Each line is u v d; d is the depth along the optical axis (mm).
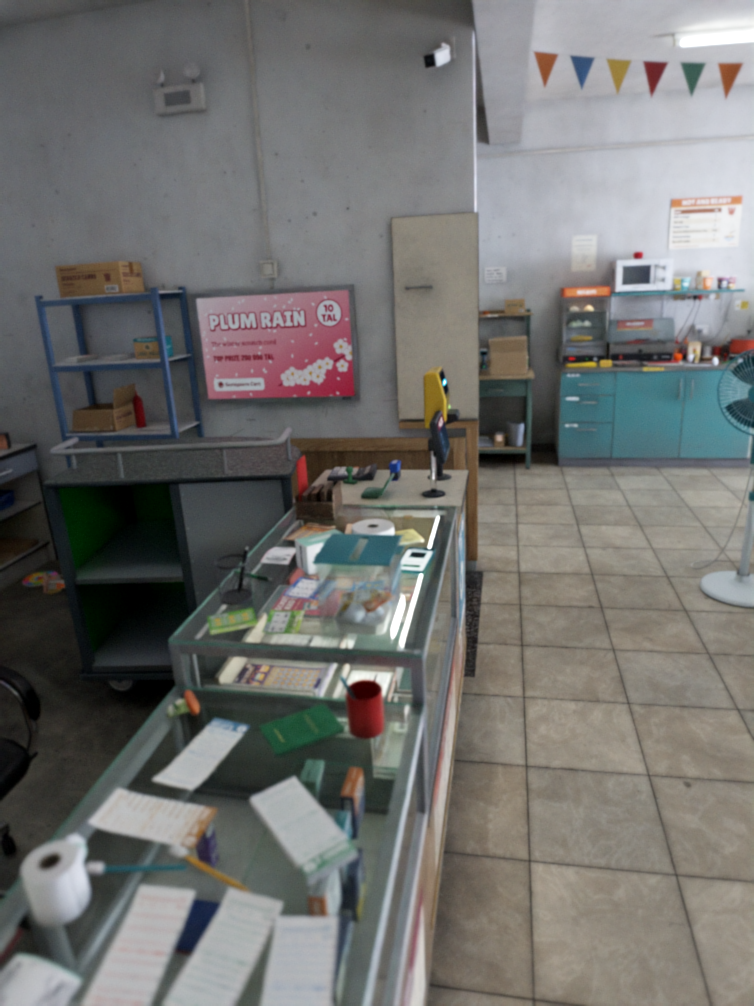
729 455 5387
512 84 3807
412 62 3001
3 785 1619
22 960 805
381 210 3236
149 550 2757
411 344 3365
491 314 5765
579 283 5728
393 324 3403
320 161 3215
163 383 3751
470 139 3060
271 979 778
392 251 3248
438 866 1639
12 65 3336
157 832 1009
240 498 2367
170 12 3119
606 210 5503
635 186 5404
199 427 3748
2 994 761
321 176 3237
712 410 5301
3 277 3727
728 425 5314
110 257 3571
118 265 3281
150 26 3156
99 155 3404
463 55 2953
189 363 3636
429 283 3260
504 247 5749
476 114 5455
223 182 3333
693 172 5290
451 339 3320
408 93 3046
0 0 2980
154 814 1045
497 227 5708
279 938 827
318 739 1200
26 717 1740
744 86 5031
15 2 3015
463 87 2995
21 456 3876
